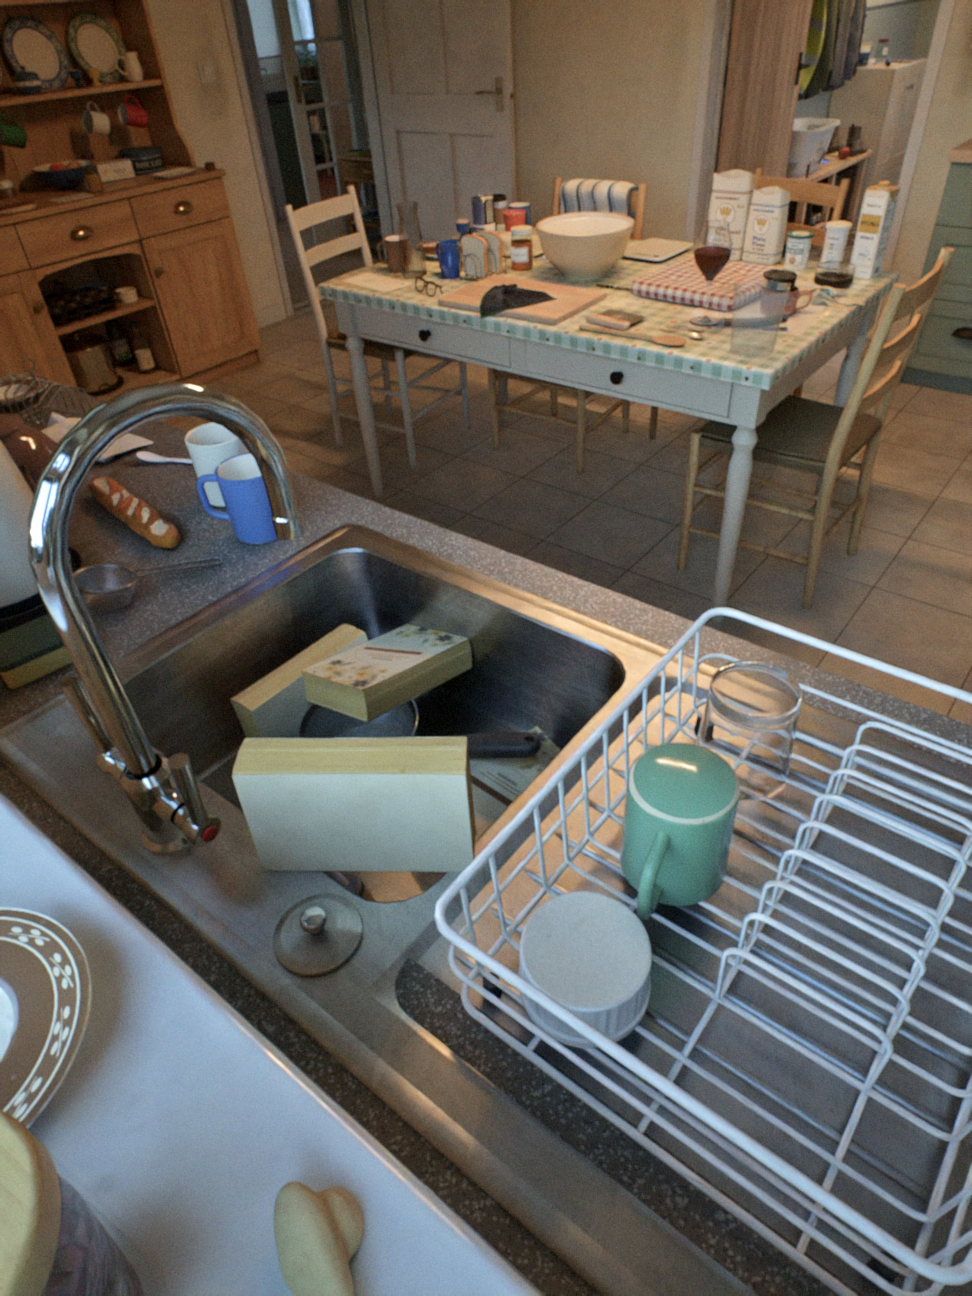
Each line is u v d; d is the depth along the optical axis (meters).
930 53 3.318
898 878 0.637
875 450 2.361
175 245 3.629
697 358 1.908
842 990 0.570
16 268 3.168
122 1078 0.369
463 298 2.305
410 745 0.617
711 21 3.733
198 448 1.094
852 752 0.662
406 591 1.032
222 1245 0.317
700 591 2.477
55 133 3.504
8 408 1.489
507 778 0.905
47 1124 0.355
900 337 1.980
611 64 4.112
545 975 0.515
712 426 2.314
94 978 0.408
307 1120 0.351
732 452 2.255
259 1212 0.325
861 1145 0.495
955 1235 0.395
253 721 0.924
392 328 2.532
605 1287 0.442
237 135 4.172
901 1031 0.544
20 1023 0.374
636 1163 0.491
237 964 0.602
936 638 2.249
